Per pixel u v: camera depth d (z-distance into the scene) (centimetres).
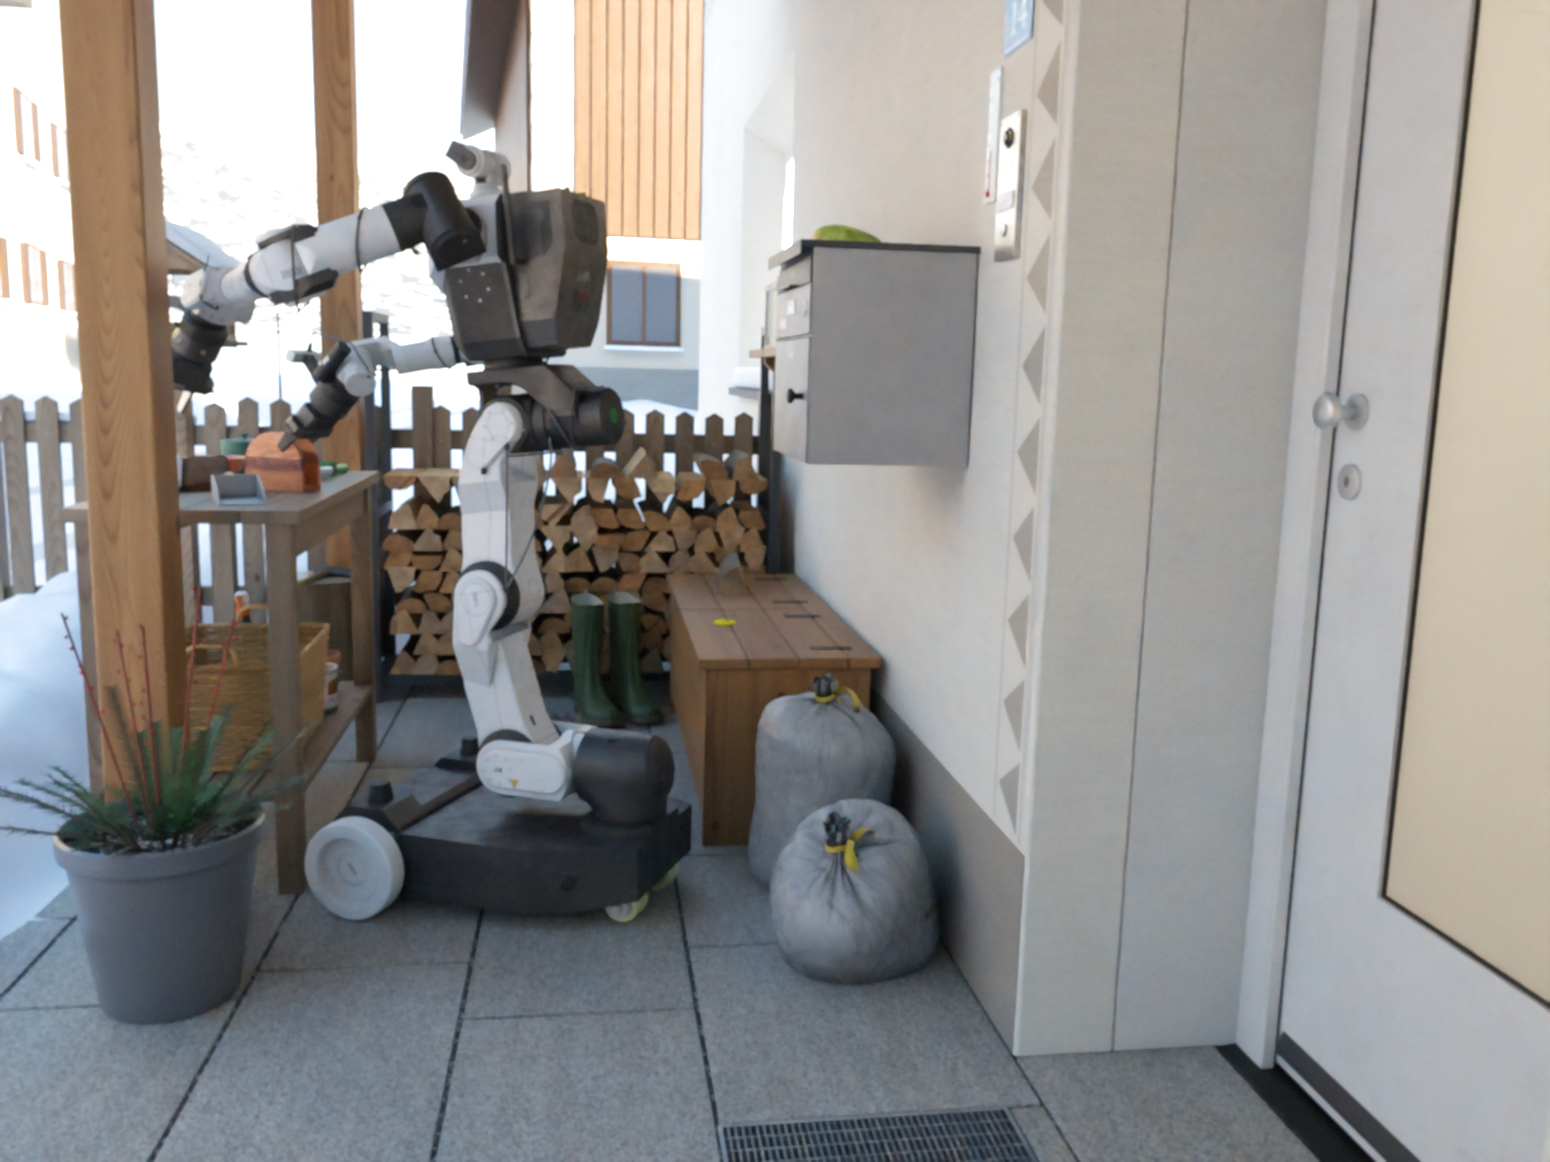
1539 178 151.1
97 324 219.6
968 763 233.5
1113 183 187.4
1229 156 189.4
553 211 238.2
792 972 235.0
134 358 221.4
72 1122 183.2
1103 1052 209.9
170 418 232.0
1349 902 186.3
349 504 319.9
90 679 250.8
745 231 578.1
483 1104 190.4
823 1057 206.0
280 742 258.3
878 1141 183.8
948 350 229.4
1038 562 197.5
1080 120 185.2
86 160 215.3
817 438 228.4
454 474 414.0
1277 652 200.9
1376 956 179.9
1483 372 160.4
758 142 569.4
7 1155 175.2
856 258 224.3
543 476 412.4
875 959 227.4
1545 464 150.0
